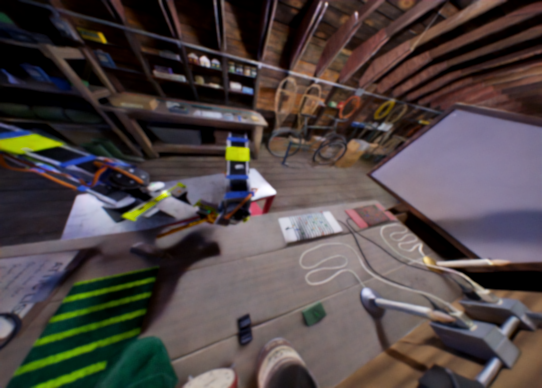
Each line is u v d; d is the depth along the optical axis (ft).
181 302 1.201
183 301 1.208
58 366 0.866
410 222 2.951
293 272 1.563
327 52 5.185
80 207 1.857
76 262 1.261
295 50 4.904
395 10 3.913
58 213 3.560
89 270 1.245
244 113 6.482
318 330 1.233
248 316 1.201
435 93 7.929
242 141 1.501
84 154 1.099
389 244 2.141
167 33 4.272
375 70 6.055
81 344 0.941
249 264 1.538
